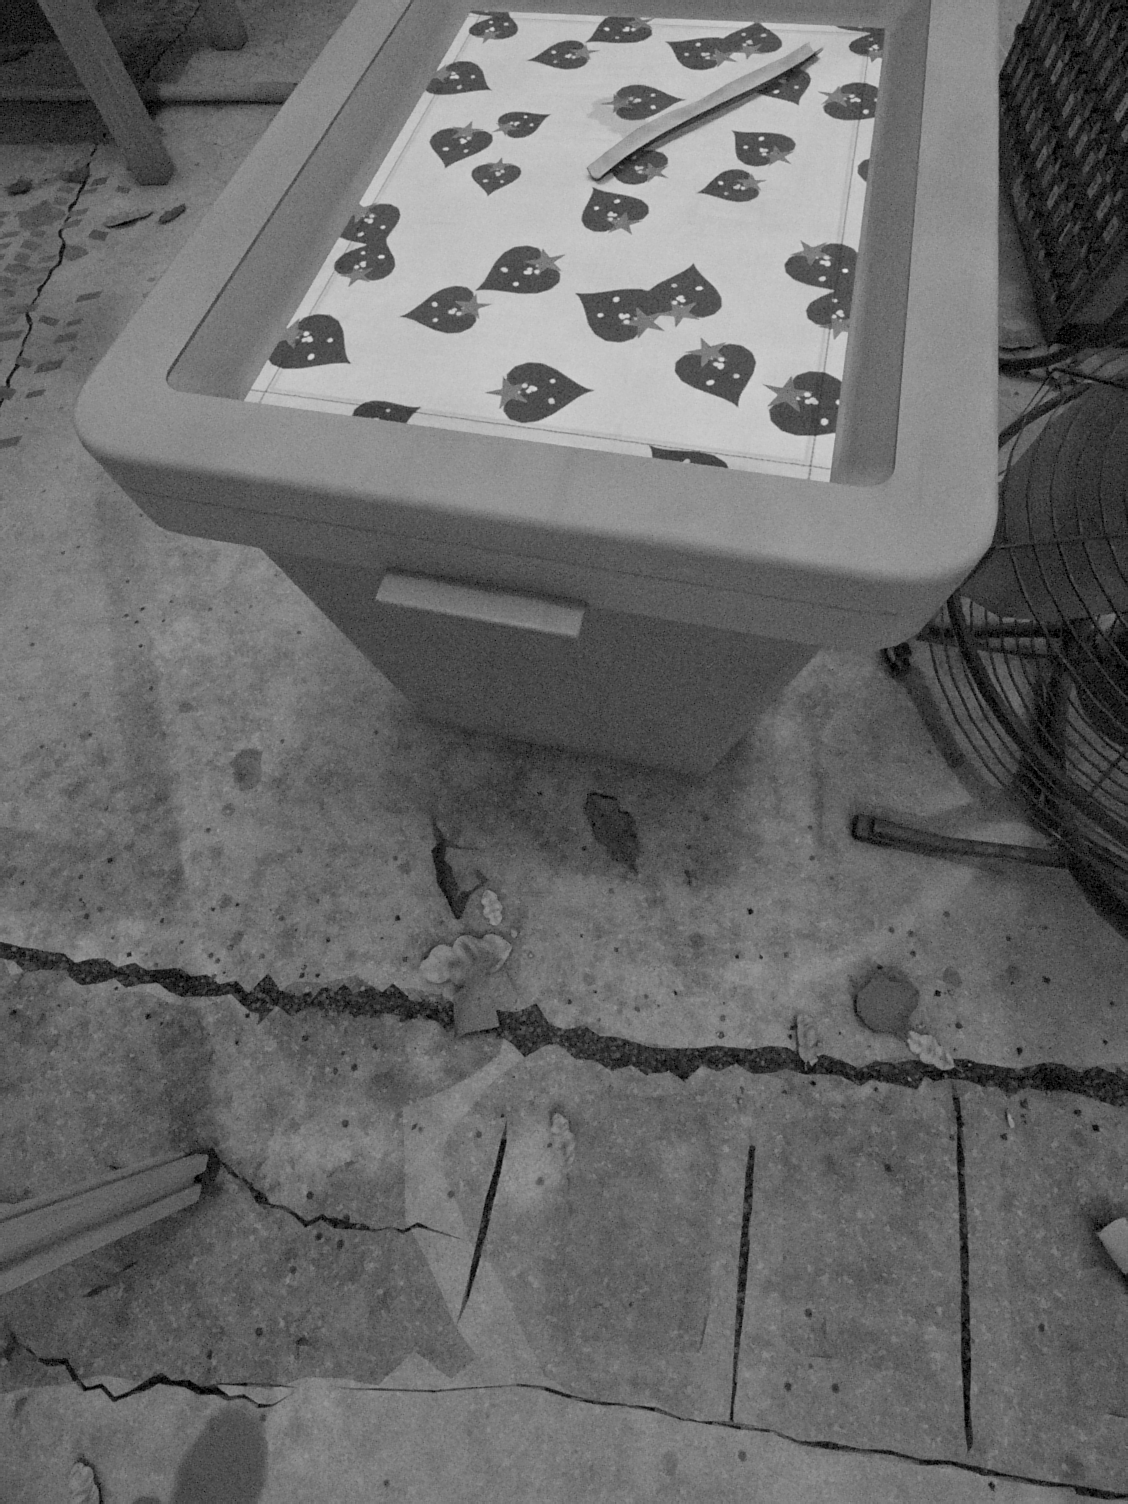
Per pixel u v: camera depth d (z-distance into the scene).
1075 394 0.501
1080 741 0.678
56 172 1.204
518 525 0.279
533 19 0.478
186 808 0.706
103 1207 0.441
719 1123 0.566
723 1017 0.597
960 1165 0.547
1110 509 0.461
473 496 0.280
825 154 0.395
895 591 0.261
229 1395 0.514
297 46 1.333
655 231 0.376
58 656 0.791
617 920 0.635
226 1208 0.564
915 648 0.730
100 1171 0.582
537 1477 0.485
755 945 0.619
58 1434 0.510
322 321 0.362
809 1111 0.568
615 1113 0.576
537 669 0.503
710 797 0.677
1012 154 1.021
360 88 0.419
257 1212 0.561
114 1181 0.479
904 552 0.257
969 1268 0.519
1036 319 0.915
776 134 0.405
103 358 0.329
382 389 0.339
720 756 0.608
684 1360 0.507
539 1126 0.575
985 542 0.258
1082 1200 0.532
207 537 0.350
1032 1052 0.572
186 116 1.253
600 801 0.679
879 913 0.624
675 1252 0.536
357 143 0.415
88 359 0.998
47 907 0.673
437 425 0.327
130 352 0.329
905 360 0.296
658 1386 0.502
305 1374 0.516
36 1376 0.526
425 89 0.452
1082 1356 0.496
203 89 1.241
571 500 0.276
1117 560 0.372
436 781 0.701
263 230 0.365
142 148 1.117
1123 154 0.775
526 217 0.388
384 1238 0.550
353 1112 0.589
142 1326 0.537
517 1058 0.594
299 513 0.309
